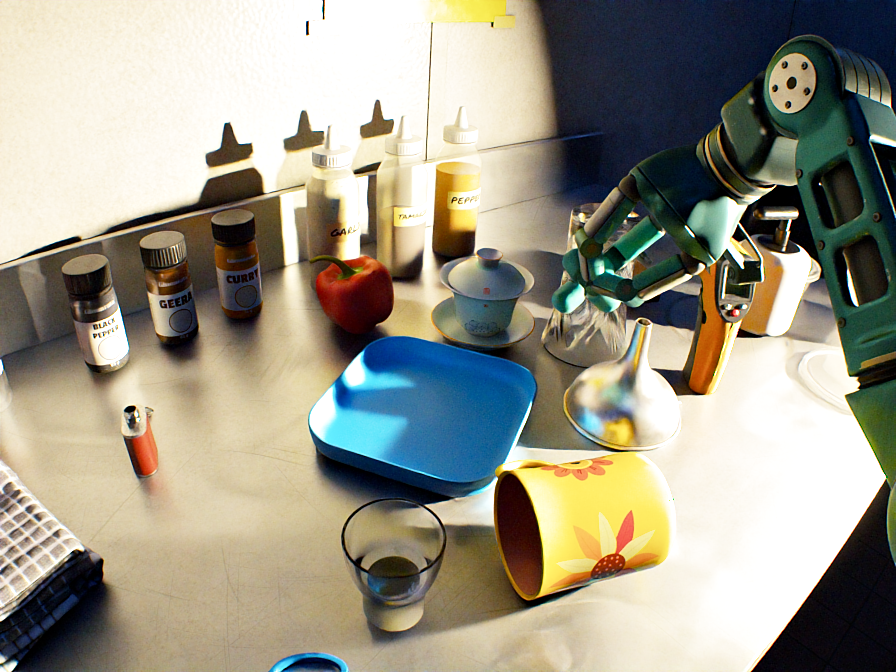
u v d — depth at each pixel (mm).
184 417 562
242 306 694
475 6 837
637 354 555
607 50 1057
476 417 582
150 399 580
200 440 538
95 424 544
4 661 322
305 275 805
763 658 1290
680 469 536
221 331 686
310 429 521
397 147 727
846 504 499
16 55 514
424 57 830
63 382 592
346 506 486
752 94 373
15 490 393
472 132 785
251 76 690
